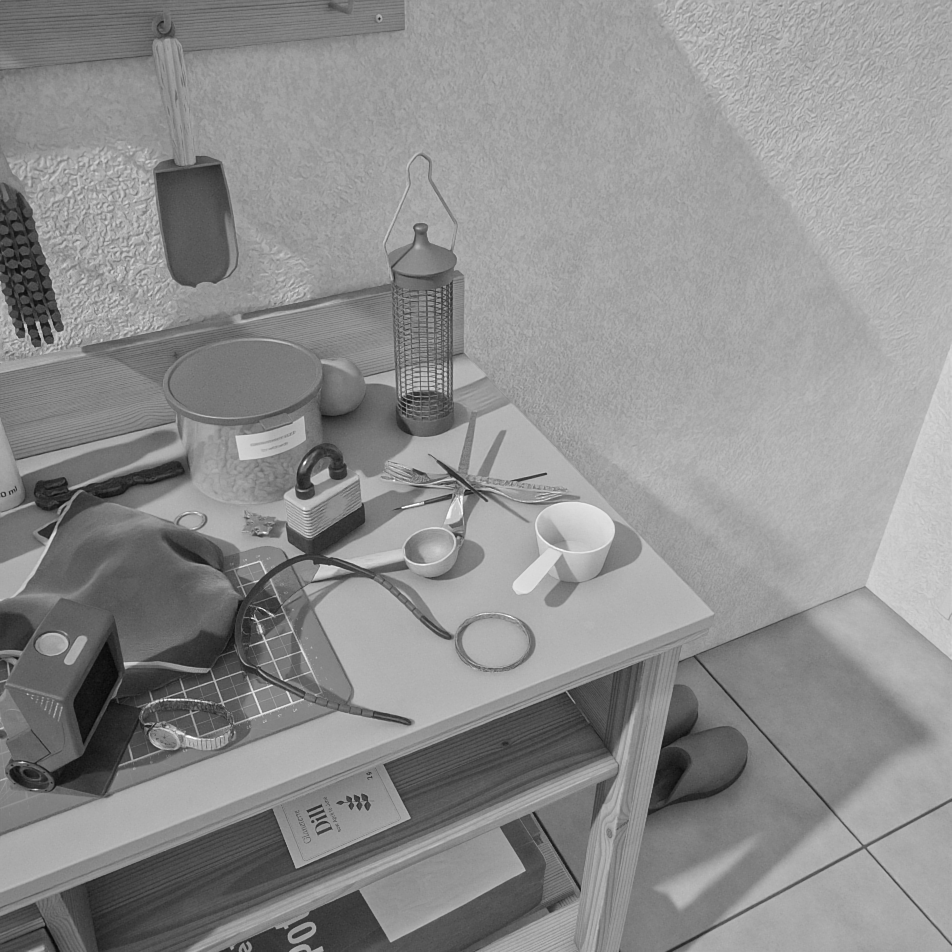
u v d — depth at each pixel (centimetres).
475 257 121.5
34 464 103.9
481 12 104.3
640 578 90.7
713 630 198.6
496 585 89.7
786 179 138.1
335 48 99.5
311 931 118.4
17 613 83.2
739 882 160.0
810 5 123.3
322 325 112.3
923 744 182.8
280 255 109.4
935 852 164.8
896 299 165.1
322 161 105.5
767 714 188.1
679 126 124.5
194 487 101.0
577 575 89.3
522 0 105.7
